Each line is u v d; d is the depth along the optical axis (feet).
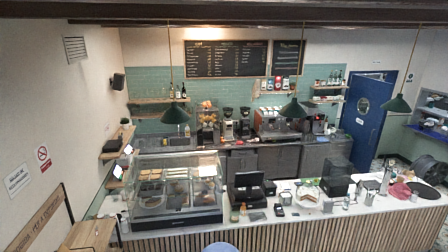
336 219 8.712
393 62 15.398
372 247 9.516
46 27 6.007
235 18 4.840
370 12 5.193
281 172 14.758
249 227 8.147
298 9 4.953
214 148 13.419
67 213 6.557
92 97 8.643
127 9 4.504
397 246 9.726
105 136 9.748
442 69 14.789
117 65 11.909
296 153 14.388
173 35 12.891
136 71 13.308
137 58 13.061
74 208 6.952
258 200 8.658
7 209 4.465
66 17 4.414
